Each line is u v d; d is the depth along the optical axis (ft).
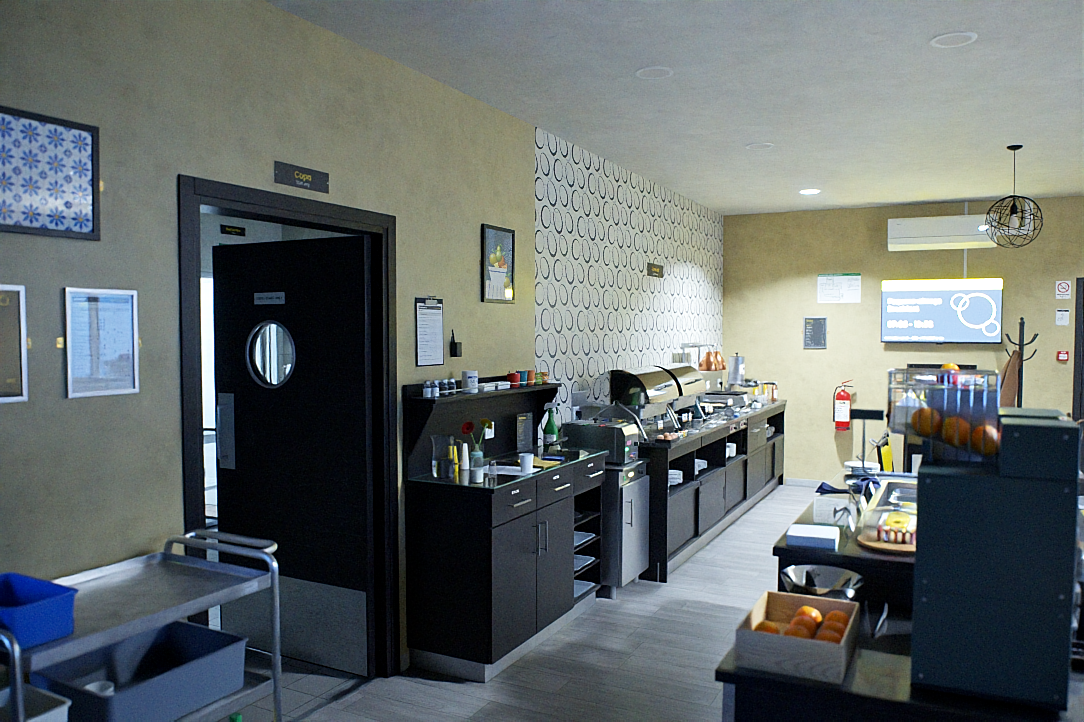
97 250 8.121
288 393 12.843
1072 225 24.082
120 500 8.412
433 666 12.729
